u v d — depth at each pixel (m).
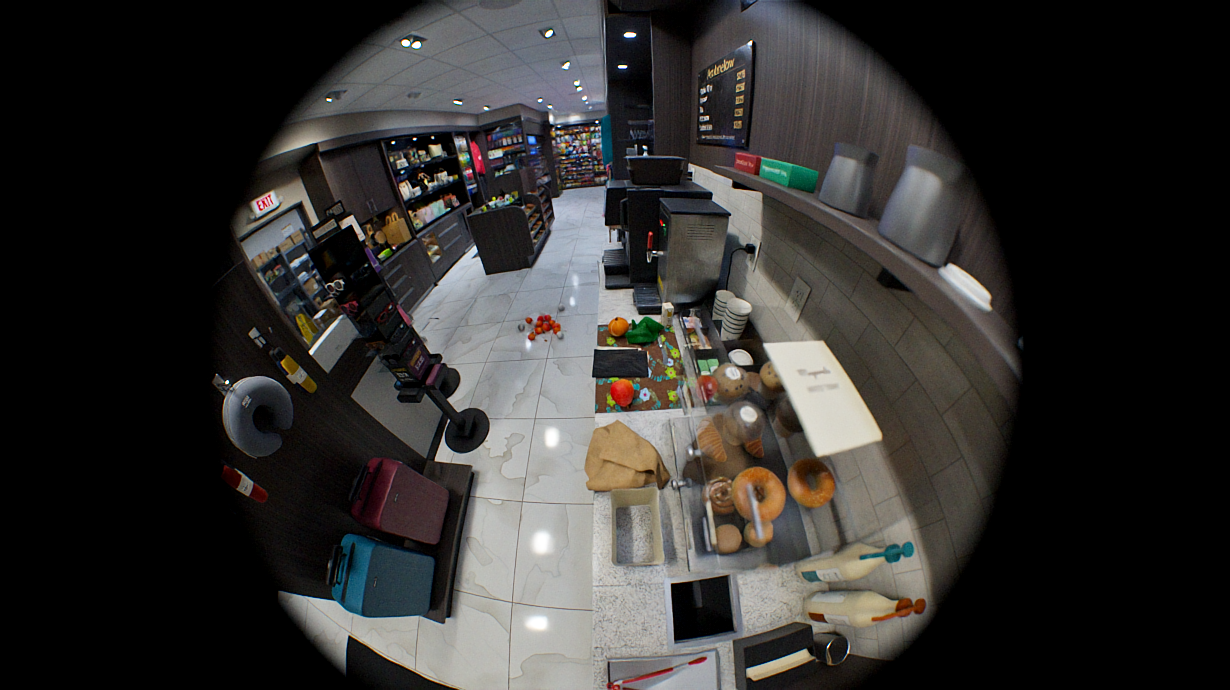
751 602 0.397
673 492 0.612
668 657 0.329
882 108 0.173
